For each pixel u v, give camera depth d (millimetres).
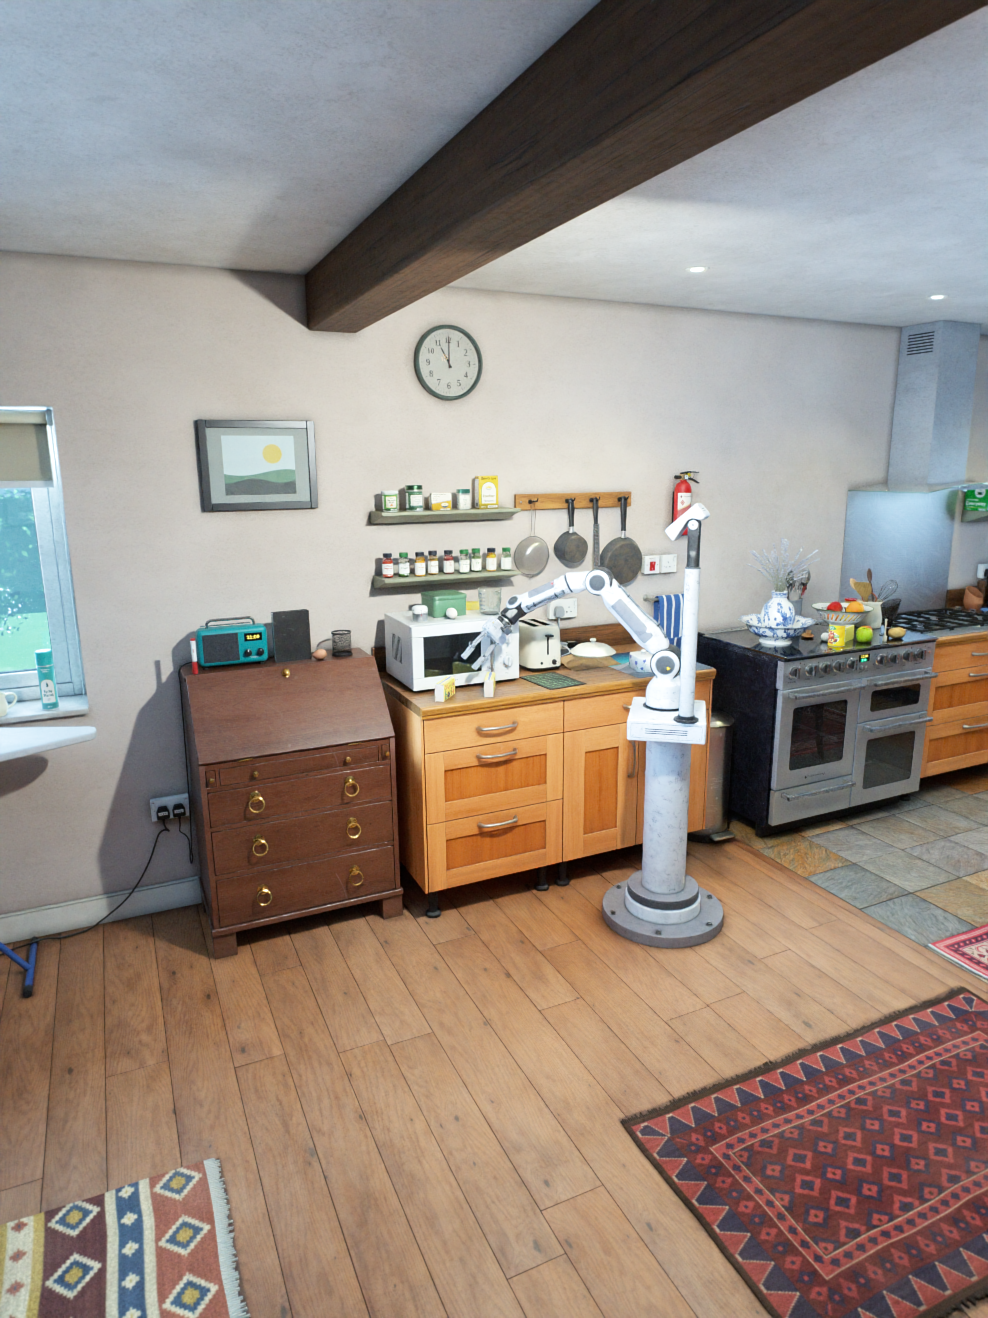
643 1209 2042
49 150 1902
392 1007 2821
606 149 1396
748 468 4277
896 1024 2701
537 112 1516
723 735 3923
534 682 3427
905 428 4566
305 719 3126
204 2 1301
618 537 3960
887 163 2033
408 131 1823
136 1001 2860
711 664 4224
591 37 1340
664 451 4041
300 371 3258
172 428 3107
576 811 3498
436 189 1968
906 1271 1867
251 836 3062
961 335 4374
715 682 4210
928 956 3081
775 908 3428
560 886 3625
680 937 3142
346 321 3046
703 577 4296
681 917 3230
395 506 3410
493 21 1369
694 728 2976
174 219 2451
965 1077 2461
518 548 3814
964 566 5134
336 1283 1861
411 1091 2441
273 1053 2602
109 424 3016
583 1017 2762
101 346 2955
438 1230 1991
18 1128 2305
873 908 3420
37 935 3252
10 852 3164
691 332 3971
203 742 2959
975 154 1972
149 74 1540
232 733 3009
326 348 3282
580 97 1386
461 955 3120
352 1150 2228
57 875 3253
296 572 3410
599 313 3748
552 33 1409
